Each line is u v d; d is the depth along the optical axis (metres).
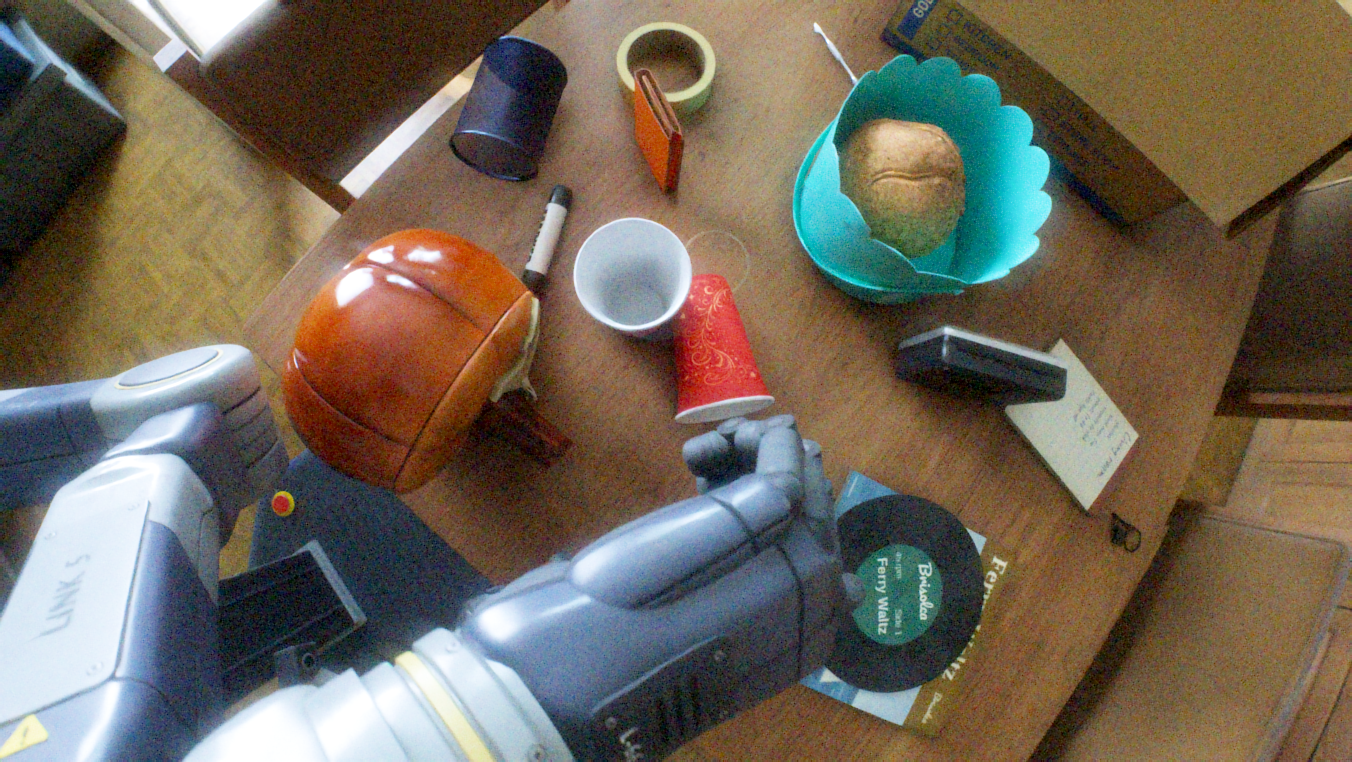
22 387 1.065
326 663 0.813
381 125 0.505
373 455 0.267
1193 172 0.330
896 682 0.398
